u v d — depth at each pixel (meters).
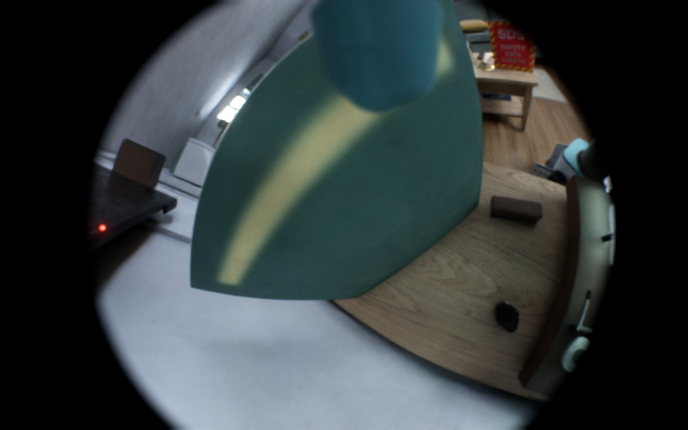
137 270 0.078
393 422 0.077
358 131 0.071
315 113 0.057
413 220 0.164
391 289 0.297
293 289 0.184
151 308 0.066
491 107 0.544
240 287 0.138
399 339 0.250
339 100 0.055
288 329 0.222
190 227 0.363
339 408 0.095
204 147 1.472
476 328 0.170
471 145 0.103
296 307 0.309
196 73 0.778
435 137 0.088
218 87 1.963
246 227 0.089
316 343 0.216
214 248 0.088
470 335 0.172
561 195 0.092
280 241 0.112
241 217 0.082
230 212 0.076
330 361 0.181
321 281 0.194
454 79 0.051
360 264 0.196
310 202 0.096
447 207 0.175
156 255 0.141
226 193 0.067
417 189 0.126
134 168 0.158
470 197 0.185
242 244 0.098
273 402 0.076
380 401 0.114
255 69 3.027
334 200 0.103
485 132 0.685
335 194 0.099
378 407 0.103
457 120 0.079
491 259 0.191
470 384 0.131
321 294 0.234
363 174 0.095
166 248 0.183
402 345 0.242
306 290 0.201
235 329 0.155
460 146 0.101
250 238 0.097
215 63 1.000
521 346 0.094
